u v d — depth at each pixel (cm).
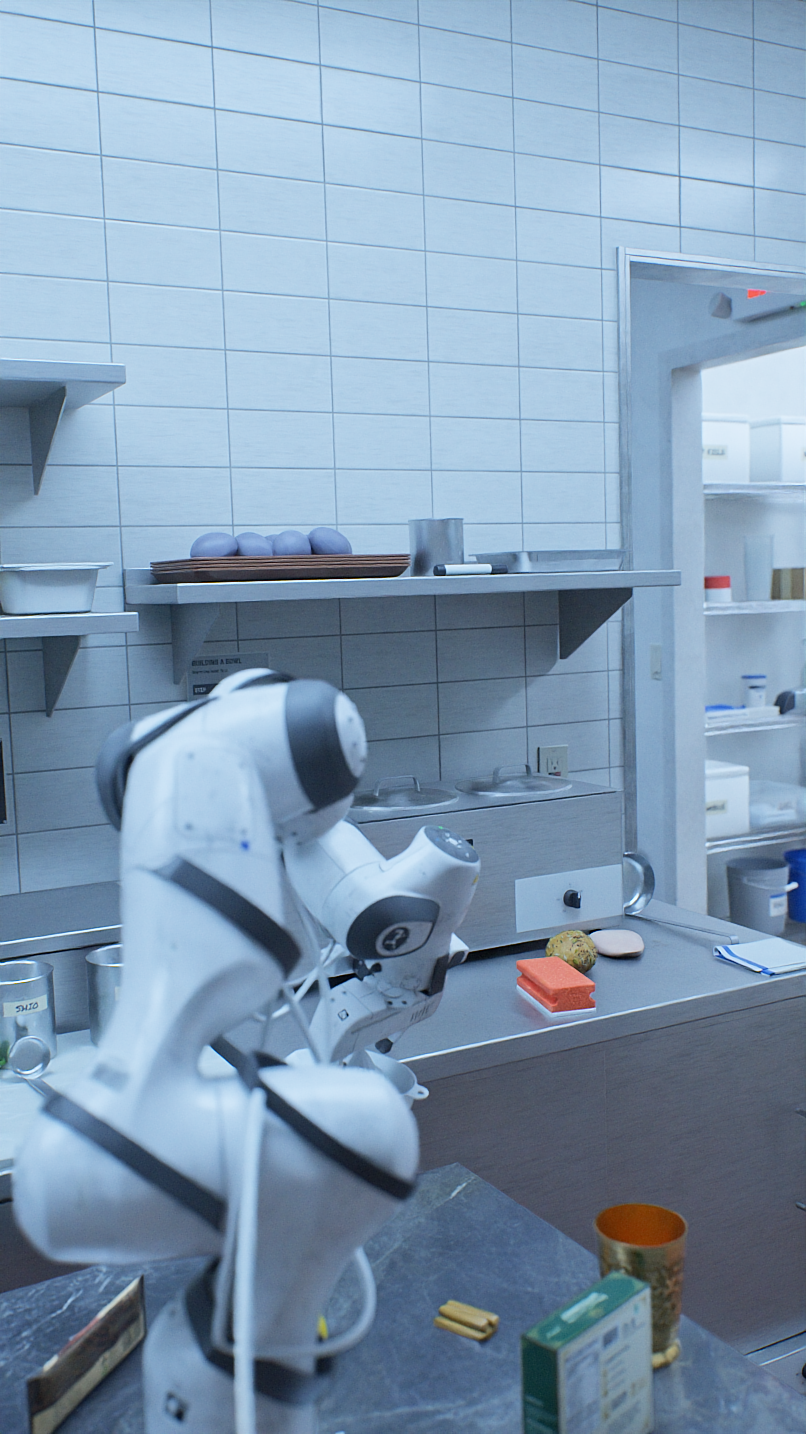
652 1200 203.7
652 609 421.9
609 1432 107.2
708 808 462.5
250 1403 68.1
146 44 218.0
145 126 218.9
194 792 91.3
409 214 242.4
